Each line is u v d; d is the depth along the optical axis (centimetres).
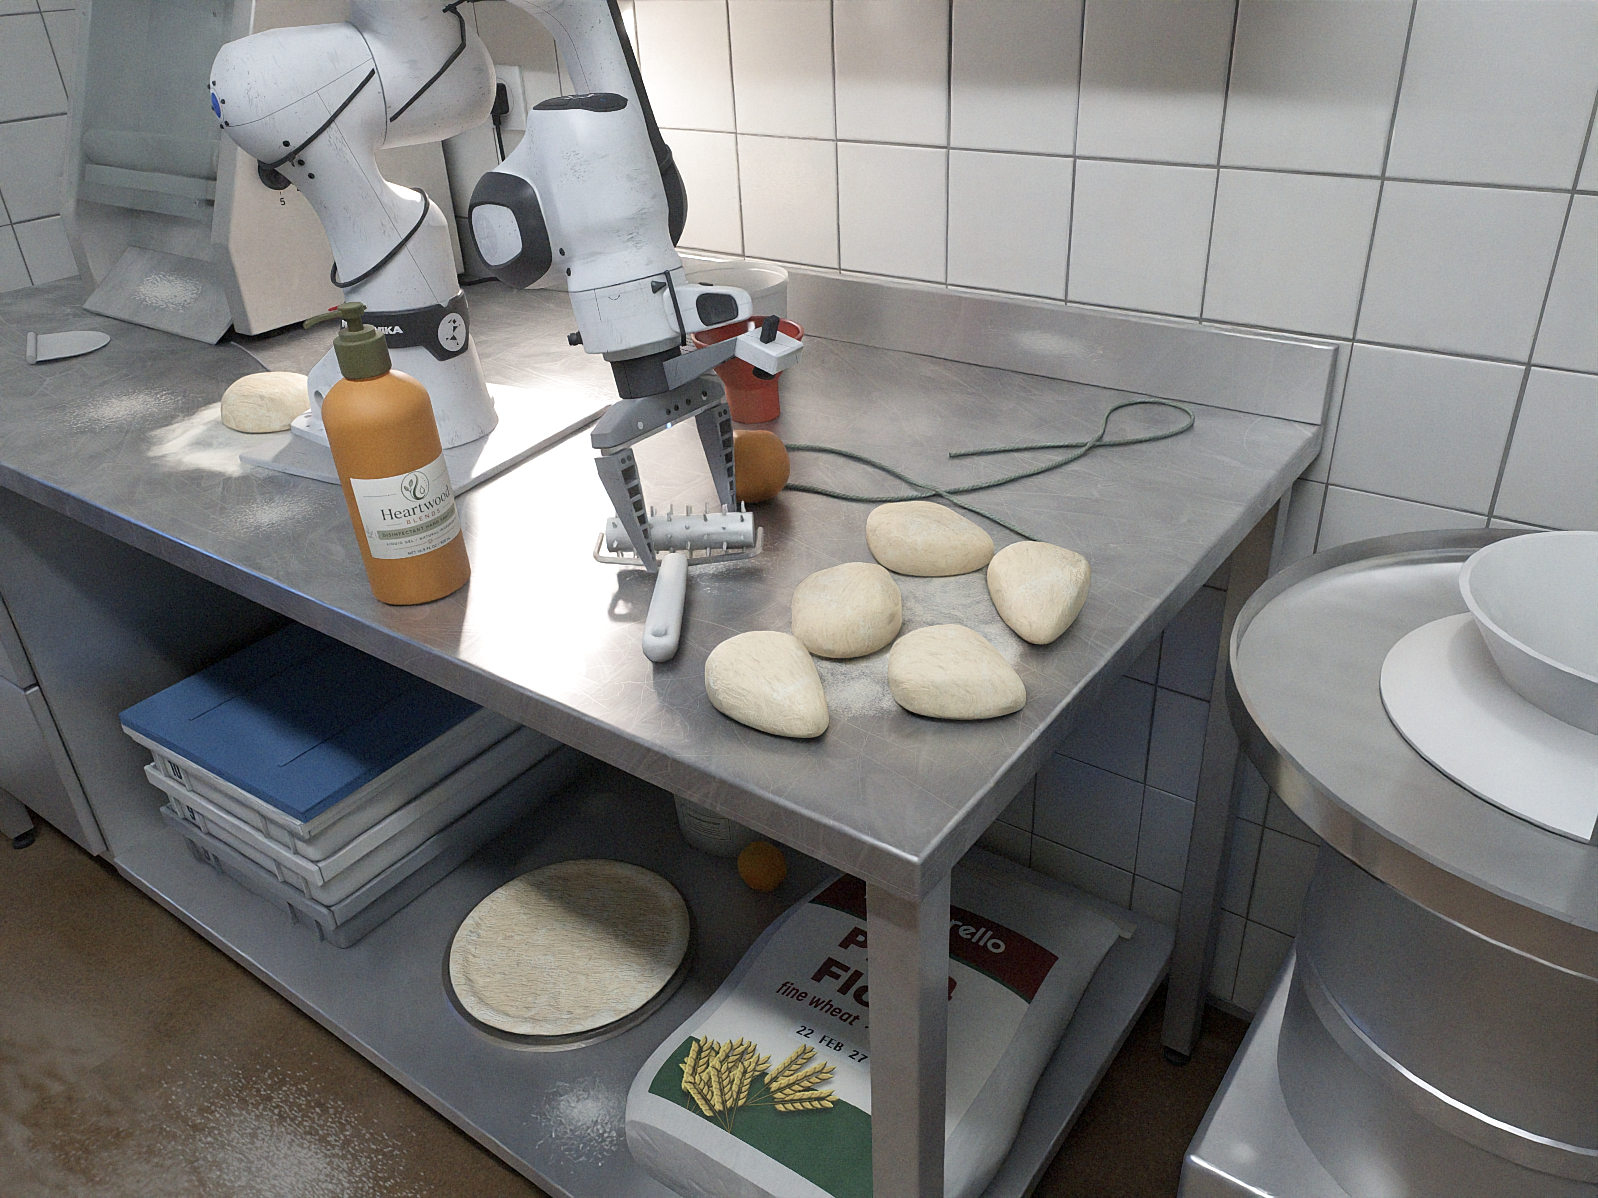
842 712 81.1
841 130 140.7
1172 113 118.1
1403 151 107.9
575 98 85.9
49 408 142.6
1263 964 155.5
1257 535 123.8
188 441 130.9
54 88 198.4
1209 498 107.2
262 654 179.0
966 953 139.4
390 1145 157.9
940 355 143.3
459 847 173.1
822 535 104.3
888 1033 81.0
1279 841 146.2
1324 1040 94.6
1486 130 103.5
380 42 107.7
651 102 155.5
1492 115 102.8
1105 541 100.9
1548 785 74.8
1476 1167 85.4
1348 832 73.2
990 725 79.1
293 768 154.1
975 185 133.7
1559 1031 77.3
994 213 133.7
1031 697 81.7
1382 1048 88.0
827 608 84.8
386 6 104.7
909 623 90.8
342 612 96.7
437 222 116.7
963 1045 129.2
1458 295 110.1
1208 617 139.1
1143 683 148.3
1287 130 112.7
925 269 141.9
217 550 107.2
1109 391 131.5
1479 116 103.4
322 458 122.4
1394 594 99.2
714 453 100.5
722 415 99.7
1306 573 100.8
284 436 128.4
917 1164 85.8
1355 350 117.3
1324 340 118.7
